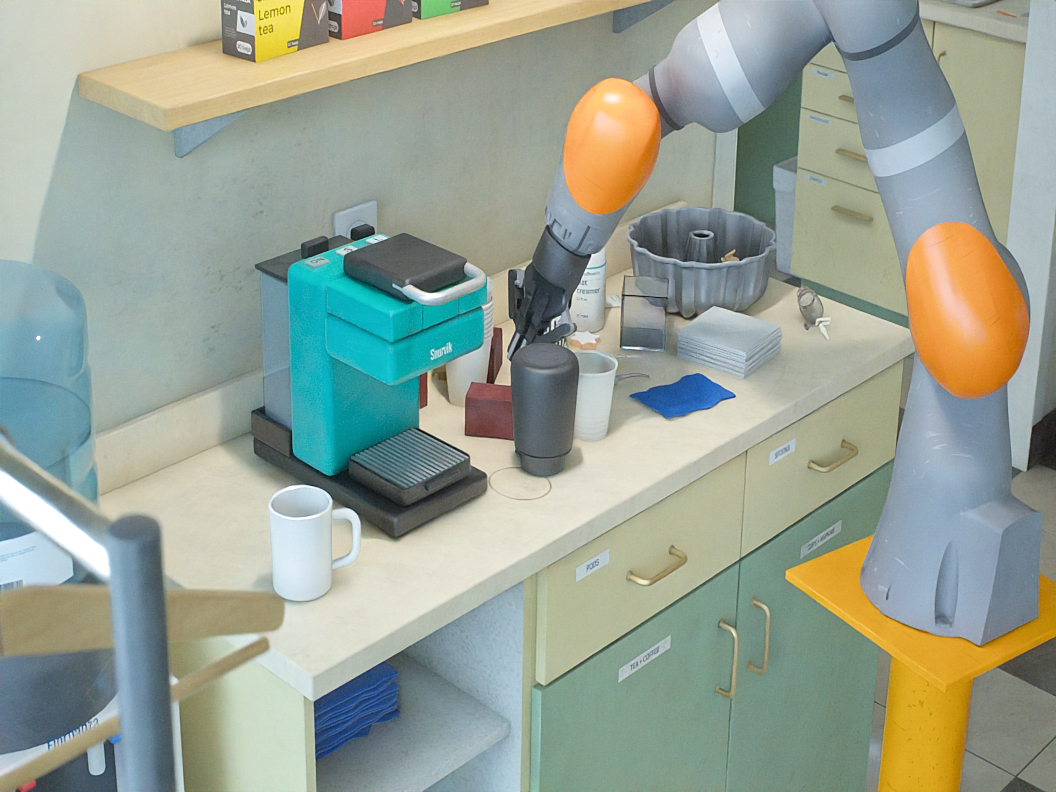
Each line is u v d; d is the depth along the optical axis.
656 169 3.141
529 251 2.932
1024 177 4.474
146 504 2.338
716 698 2.711
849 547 2.638
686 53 2.314
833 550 2.884
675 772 2.671
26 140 2.161
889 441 2.944
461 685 2.452
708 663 2.669
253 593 1.142
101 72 2.196
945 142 2.284
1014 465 4.686
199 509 2.330
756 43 2.277
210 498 2.357
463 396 2.608
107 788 2.179
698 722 2.687
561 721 2.412
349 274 2.263
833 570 2.579
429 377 2.707
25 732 1.931
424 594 2.160
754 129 6.261
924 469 2.417
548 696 2.376
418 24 2.434
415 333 2.219
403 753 2.322
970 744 3.603
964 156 2.302
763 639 2.778
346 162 2.576
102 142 2.247
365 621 2.104
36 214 2.197
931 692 2.524
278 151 2.473
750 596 2.716
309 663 2.023
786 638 2.834
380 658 2.084
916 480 2.426
